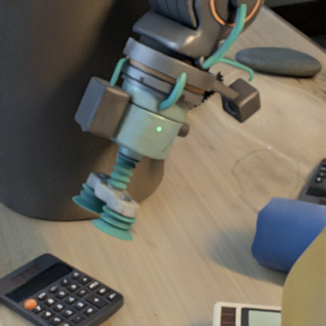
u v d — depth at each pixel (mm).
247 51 1045
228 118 939
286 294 342
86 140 718
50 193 752
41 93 688
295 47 1110
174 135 633
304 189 803
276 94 988
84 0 639
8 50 674
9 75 689
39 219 778
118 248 732
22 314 654
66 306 651
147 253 724
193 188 813
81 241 744
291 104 963
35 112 702
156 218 771
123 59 618
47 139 716
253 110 691
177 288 680
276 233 664
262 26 1182
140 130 617
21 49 668
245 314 611
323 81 1013
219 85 664
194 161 859
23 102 699
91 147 723
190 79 606
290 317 334
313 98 974
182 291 677
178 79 602
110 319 651
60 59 667
